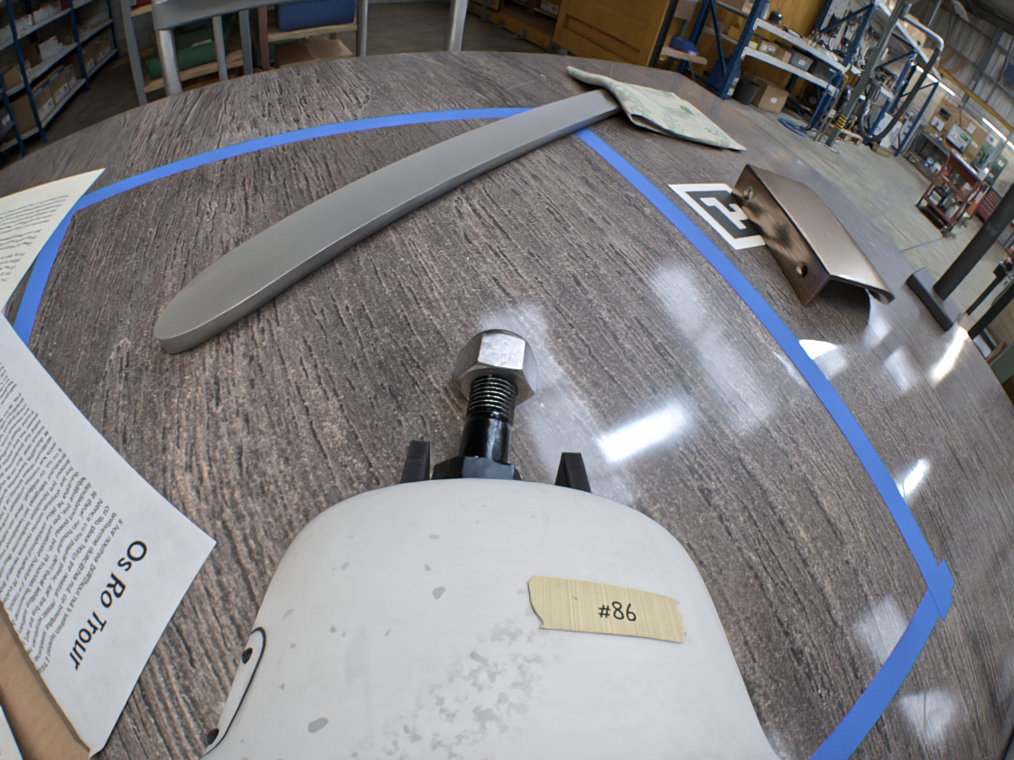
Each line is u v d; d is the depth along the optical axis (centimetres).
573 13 253.1
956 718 8.3
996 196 568.8
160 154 20.7
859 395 18.2
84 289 14.0
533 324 16.8
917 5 542.3
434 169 19.9
